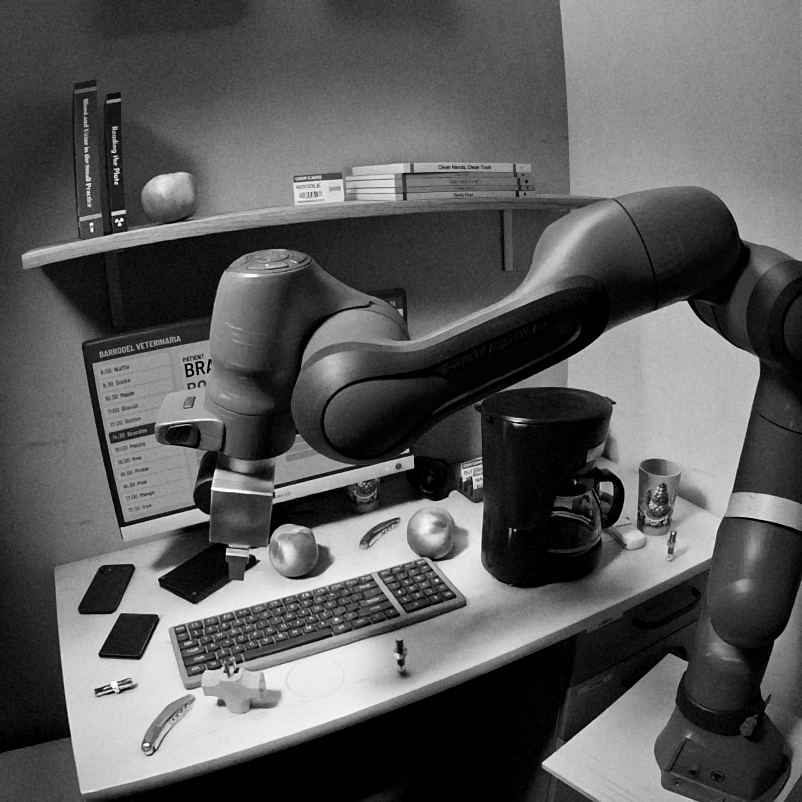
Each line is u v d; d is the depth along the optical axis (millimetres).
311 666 918
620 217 523
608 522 1126
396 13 1090
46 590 1166
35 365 1028
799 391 596
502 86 1255
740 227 1052
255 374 553
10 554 1107
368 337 511
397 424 500
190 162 1037
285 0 985
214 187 1075
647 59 1092
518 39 1226
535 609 1024
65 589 1087
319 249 1212
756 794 757
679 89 1056
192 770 744
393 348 492
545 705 1174
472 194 1086
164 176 877
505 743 1352
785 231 966
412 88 1171
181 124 1001
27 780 1083
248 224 924
